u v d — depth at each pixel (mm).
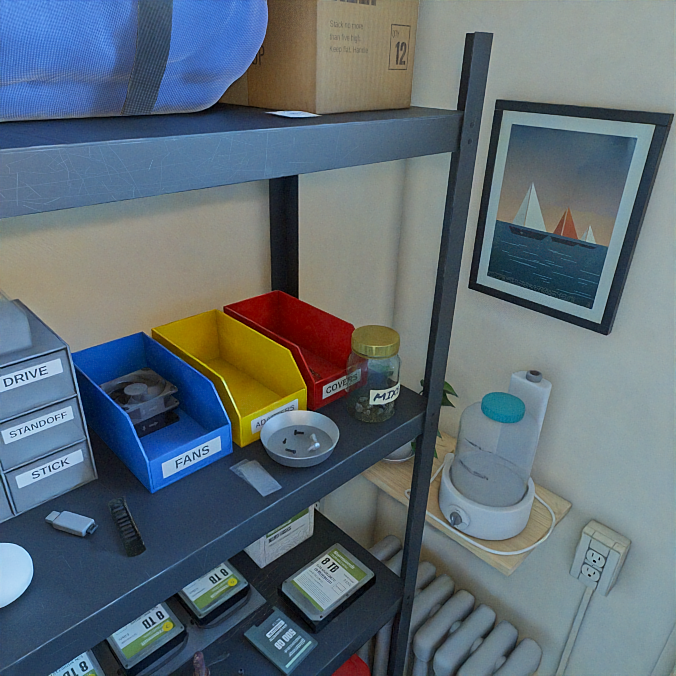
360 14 549
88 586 523
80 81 425
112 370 787
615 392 971
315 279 1085
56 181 349
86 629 498
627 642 1110
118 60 422
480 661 1180
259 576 1012
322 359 916
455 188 649
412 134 568
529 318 1050
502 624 1262
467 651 1216
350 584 972
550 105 886
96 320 800
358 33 556
